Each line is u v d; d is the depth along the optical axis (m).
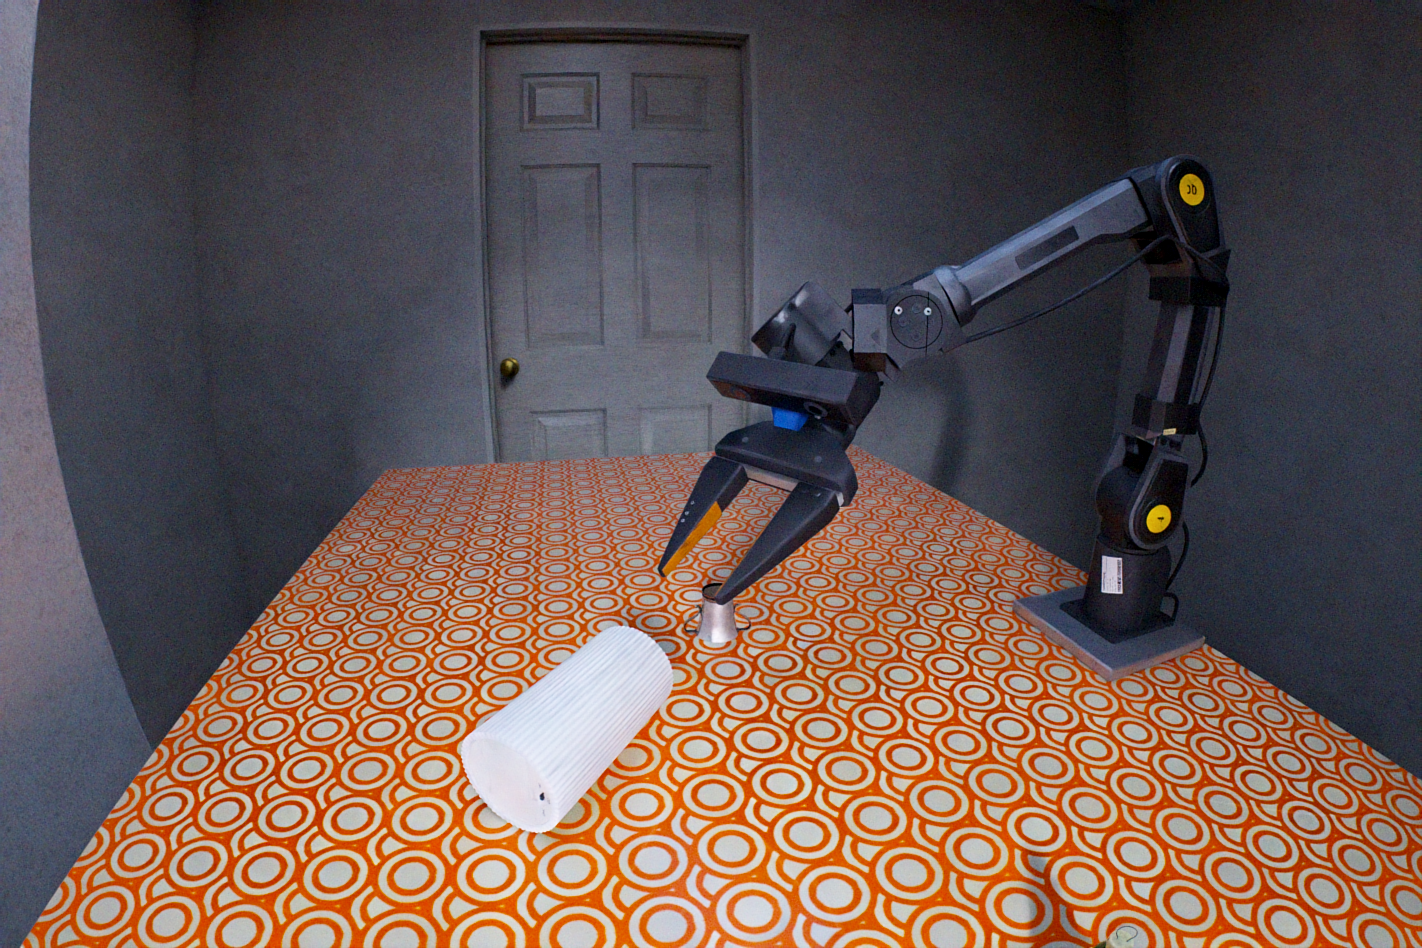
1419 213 0.909
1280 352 1.461
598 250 1.958
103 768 0.418
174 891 0.258
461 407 1.931
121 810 0.306
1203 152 1.639
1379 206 1.030
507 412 2.039
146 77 1.293
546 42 1.758
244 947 0.236
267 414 1.846
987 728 0.419
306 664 0.512
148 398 1.464
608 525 0.866
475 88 1.694
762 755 0.415
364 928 0.264
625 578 0.704
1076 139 1.960
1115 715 0.407
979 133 1.915
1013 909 0.263
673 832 0.347
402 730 0.436
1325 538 1.309
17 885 0.276
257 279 1.739
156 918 0.236
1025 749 0.389
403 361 1.871
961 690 0.469
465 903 0.289
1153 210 0.408
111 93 1.160
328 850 0.314
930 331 0.468
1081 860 0.284
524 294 1.956
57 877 0.320
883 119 1.868
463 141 1.731
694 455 1.226
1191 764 0.336
